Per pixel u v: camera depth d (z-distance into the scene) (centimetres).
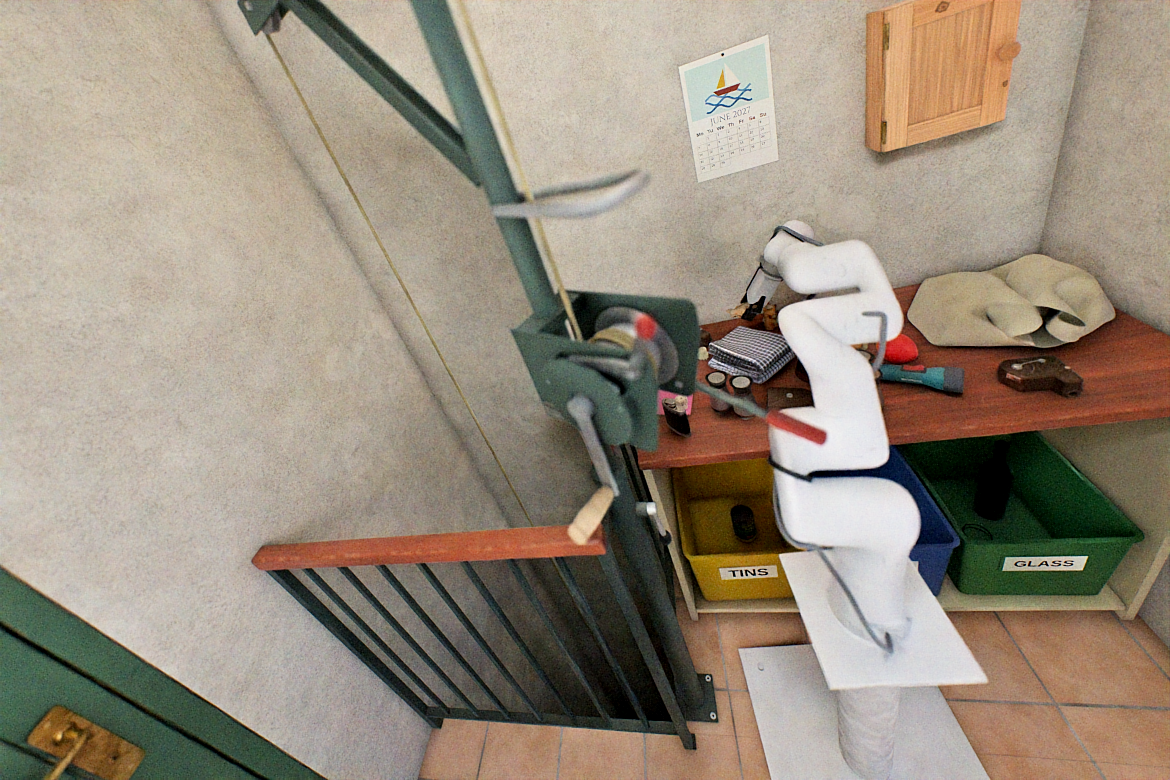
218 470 96.4
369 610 127.3
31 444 70.6
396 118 125.6
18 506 68.0
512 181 57.0
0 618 64.1
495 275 147.2
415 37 114.3
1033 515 131.4
